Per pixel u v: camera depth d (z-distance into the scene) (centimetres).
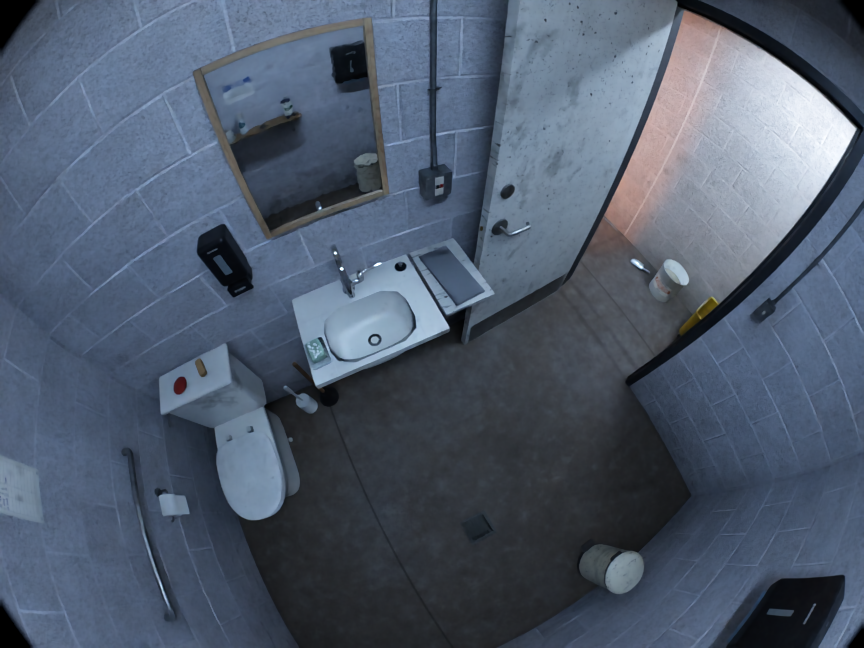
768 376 82.9
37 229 27.2
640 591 91.6
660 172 193.5
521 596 123.1
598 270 240.1
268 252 94.4
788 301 66.4
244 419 134.5
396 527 145.5
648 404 173.5
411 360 197.2
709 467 126.9
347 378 190.0
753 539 60.0
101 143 31.6
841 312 40.1
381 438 171.6
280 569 125.7
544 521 146.5
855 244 27.4
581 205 138.1
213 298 95.1
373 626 112.3
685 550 96.5
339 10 42.2
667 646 44.1
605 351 201.6
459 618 116.9
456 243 135.1
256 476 116.4
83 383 63.7
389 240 120.0
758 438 90.5
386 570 132.0
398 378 190.9
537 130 82.2
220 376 105.8
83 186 34.6
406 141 85.8
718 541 80.9
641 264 243.6
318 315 115.3
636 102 89.3
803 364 62.5
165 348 96.7
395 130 80.5
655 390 163.9
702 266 192.8
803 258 54.2
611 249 254.5
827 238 40.2
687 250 202.1
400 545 140.2
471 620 116.1
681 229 199.7
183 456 119.0
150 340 88.4
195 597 65.6
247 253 89.6
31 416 29.5
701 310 199.0
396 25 51.4
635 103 89.6
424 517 149.0
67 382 53.9
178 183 56.7
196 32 28.6
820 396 53.1
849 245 30.5
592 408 180.8
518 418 178.6
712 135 130.7
